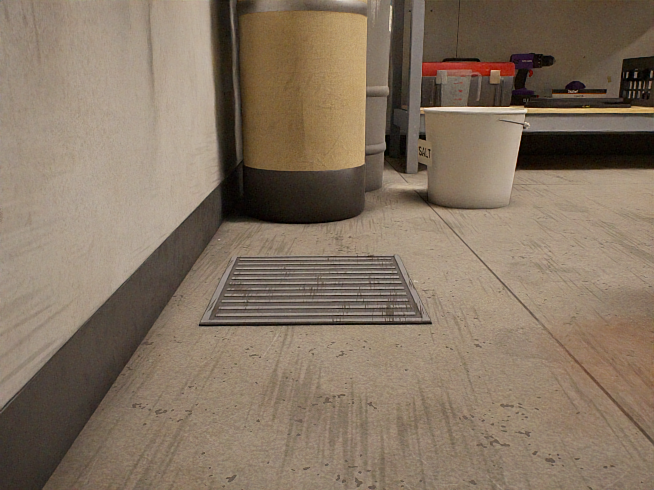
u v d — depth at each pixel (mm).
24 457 460
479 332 799
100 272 633
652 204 1647
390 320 827
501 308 885
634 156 2742
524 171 2277
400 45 2566
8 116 445
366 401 626
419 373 686
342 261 1109
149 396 637
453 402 624
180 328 815
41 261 497
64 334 541
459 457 532
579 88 2567
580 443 552
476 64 2305
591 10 2627
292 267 1069
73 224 563
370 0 1665
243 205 1647
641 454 535
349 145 1421
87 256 597
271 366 704
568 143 2793
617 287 975
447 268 1078
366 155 1802
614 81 2717
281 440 558
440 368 698
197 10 1165
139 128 776
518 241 1262
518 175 2178
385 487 492
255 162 1434
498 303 905
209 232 1264
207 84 1268
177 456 534
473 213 1538
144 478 504
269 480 501
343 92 1370
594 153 2809
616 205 1635
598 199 1721
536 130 2197
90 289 604
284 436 564
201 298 929
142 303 775
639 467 517
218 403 623
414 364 708
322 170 1396
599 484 495
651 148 2806
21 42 466
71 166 559
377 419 592
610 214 1522
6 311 440
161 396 637
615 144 2798
